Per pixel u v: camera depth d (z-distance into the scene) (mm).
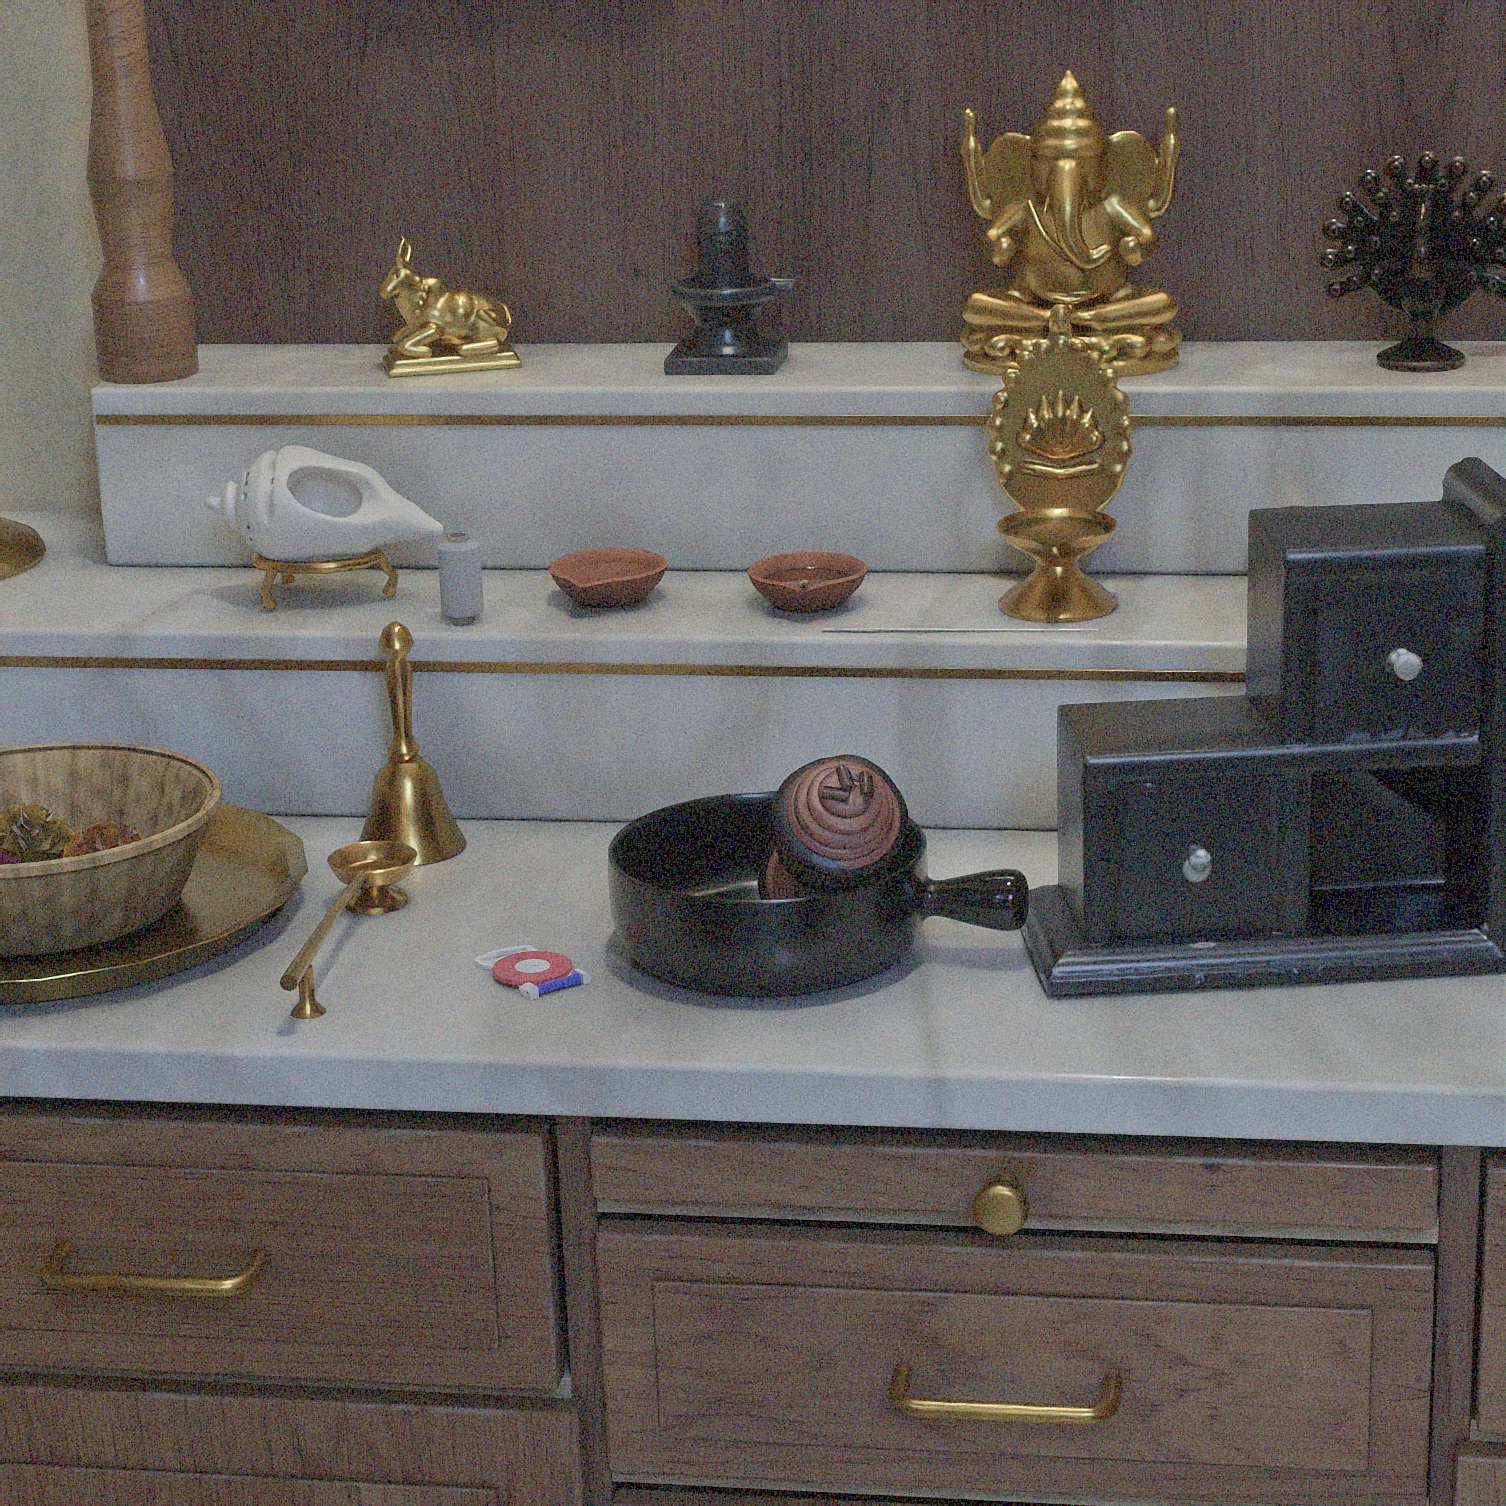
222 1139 1609
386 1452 1653
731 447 1912
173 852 1697
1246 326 1968
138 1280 1597
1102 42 1927
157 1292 1596
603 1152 1580
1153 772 1583
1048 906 1662
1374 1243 1602
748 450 1911
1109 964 1597
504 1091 1562
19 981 1614
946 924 1697
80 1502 1686
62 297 2091
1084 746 1594
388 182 2019
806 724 1822
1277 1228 1559
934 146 1962
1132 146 1881
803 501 1916
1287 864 1604
